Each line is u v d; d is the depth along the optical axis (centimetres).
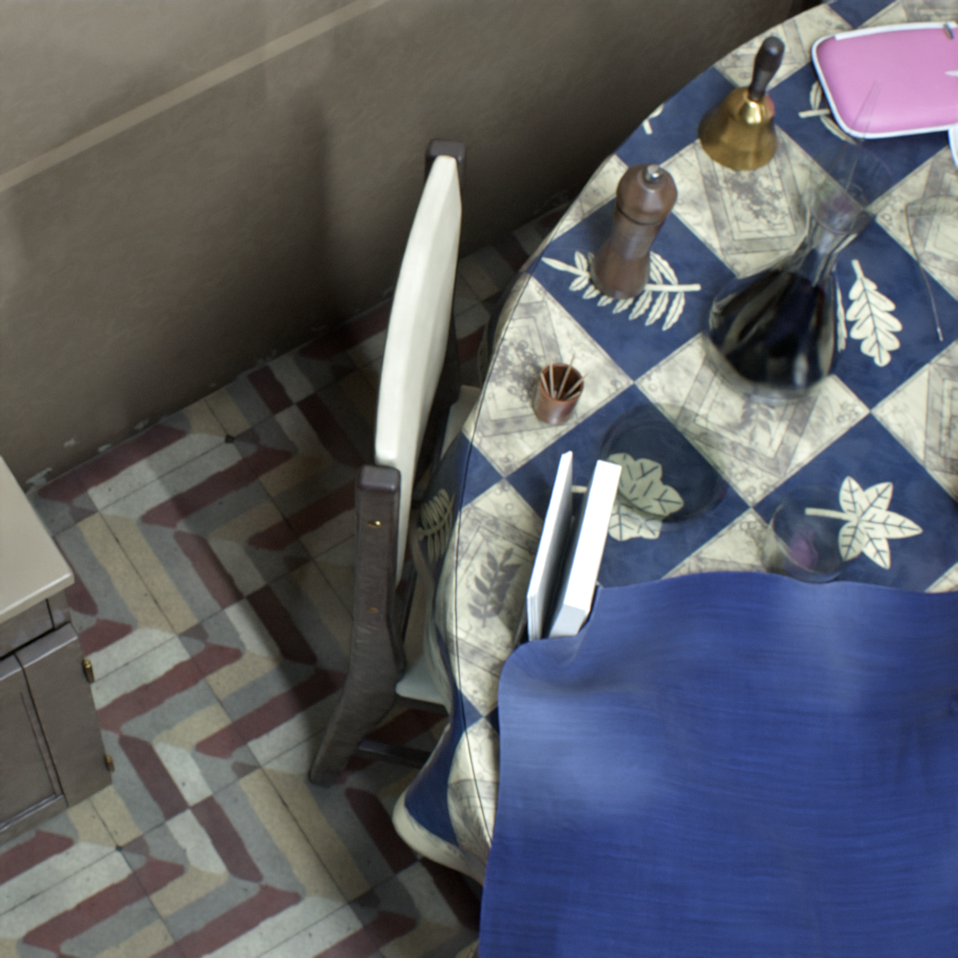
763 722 151.1
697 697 151.7
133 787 229.4
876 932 145.1
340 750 212.8
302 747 231.0
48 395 227.8
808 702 151.6
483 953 147.9
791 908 144.6
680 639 155.2
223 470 247.9
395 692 190.6
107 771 215.3
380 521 152.9
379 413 149.5
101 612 239.6
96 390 233.6
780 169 177.6
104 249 206.7
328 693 234.0
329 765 219.3
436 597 164.8
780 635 154.8
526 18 214.8
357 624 175.4
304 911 222.0
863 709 153.3
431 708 193.4
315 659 236.0
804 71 182.7
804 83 182.0
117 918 222.3
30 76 173.6
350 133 215.0
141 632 238.2
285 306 243.1
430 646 170.9
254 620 238.6
